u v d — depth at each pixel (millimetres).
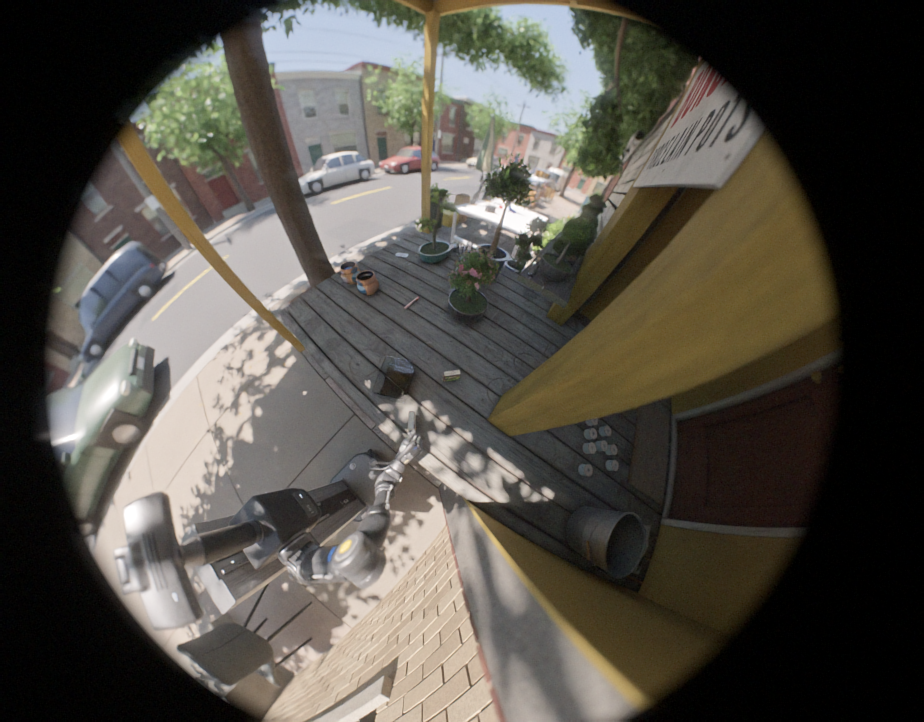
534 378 519
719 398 549
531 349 1018
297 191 953
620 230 542
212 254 600
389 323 1012
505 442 755
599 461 726
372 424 1448
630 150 1093
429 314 1071
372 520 323
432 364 909
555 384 346
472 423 785
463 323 1060
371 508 369
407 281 1210
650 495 612
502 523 592
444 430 760
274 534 256
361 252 2693
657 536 500
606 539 373
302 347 1684
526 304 1213
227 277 757
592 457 736
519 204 830
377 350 919
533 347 1030
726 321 79
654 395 196
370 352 910
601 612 119
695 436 639
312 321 978
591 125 593
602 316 295
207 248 555
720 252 63
